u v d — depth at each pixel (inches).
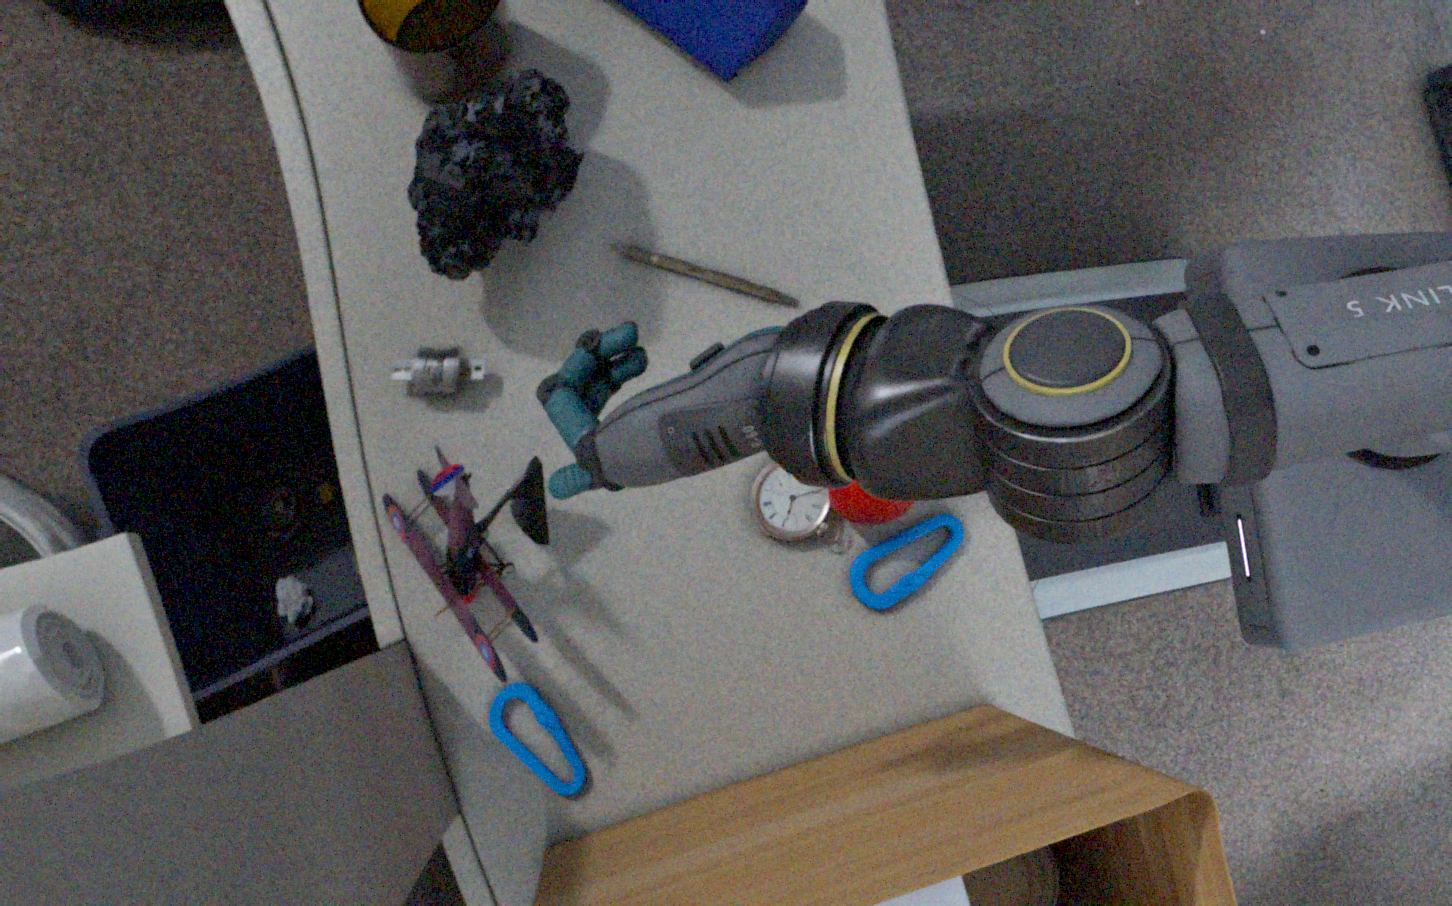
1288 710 78.32
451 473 21.37
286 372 36.85
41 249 39.59
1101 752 24.89
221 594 42.21
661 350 26.87
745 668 29.26
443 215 19.70
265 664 37.74
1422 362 16.21
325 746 15.99
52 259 39.83
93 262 40.56
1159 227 69.33
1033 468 15.26
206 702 46.65
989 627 32.15
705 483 28.03
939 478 16.29
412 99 21.82
